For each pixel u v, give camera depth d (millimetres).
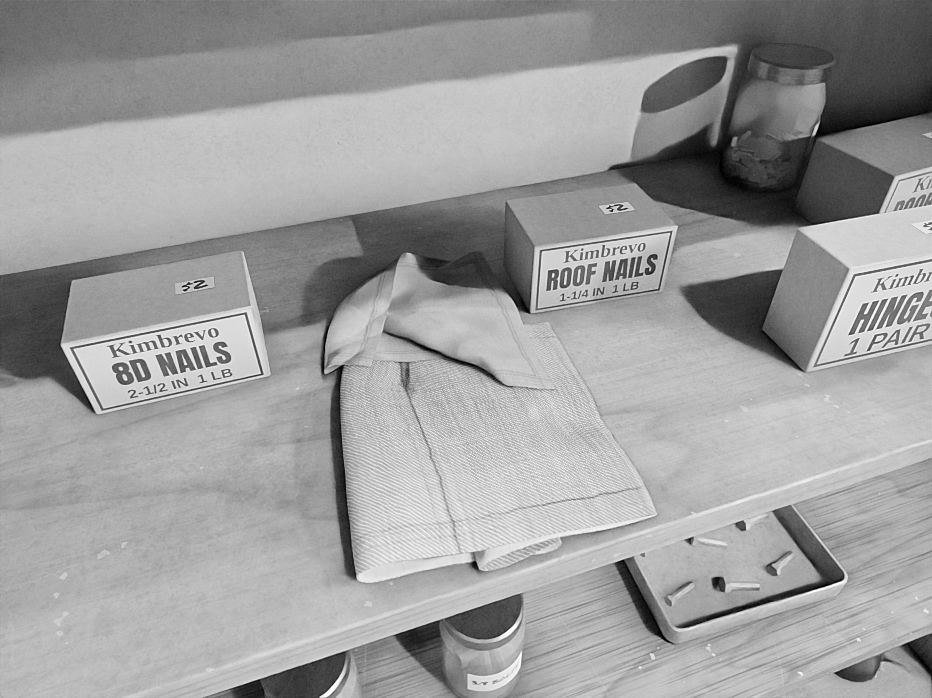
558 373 449
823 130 756
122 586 340
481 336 470
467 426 397
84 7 466
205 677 308
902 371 455
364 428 391
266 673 323
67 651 315
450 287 532
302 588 338
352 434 390
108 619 326
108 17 474
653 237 488
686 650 654
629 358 468
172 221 578
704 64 654
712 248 574
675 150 706
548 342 476
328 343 466
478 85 593
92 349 400
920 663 998
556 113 634
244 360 441
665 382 449
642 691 625
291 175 588
